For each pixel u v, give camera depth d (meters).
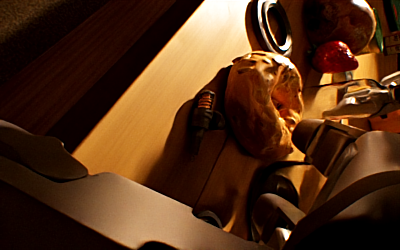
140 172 0.146
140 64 0.165
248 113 0.191
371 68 0.699
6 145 0.067
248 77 0.193
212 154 0.193
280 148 0.206
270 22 0.285
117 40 0.965
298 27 0.344
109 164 0.134
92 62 0.886
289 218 0.145
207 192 0.184
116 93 0.149
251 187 0.225
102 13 0.932
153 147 0.155
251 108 0.190
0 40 0.912
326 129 0.146
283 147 0.208
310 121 0.160
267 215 0.161
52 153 0.069
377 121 0.589
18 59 0.945
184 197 0.168
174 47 0.176
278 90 0.228
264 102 0.194
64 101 0.807
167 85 0.168
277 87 0.227
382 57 0.867
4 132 0.076
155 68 0.162
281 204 0.166
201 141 0.172
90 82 0.873
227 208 0.199
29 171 0.057
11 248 0.051
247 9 0.252
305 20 0.361
